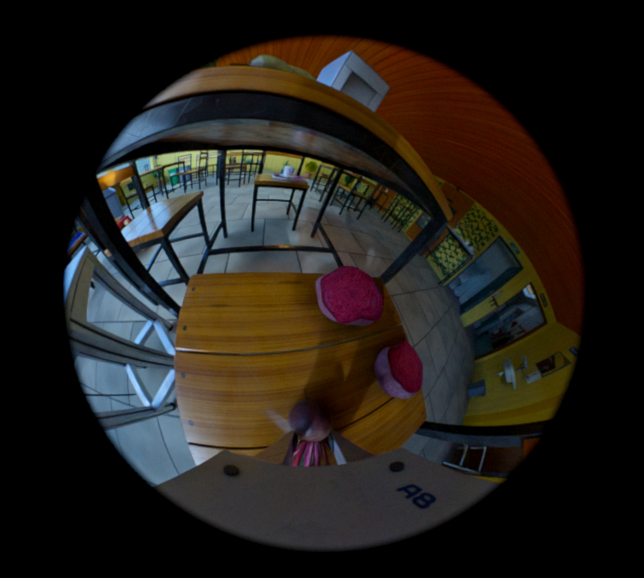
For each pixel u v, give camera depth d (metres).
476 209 1.023
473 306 1.567
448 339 1.129
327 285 0.161
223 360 0.104
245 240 0.799
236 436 0.055
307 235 1.082
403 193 0.300
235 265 0.662
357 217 1.868
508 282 0.702
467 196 1.081
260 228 0.931
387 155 0.087
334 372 0.148
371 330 0.206
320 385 0.132
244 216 0.964
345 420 0.110
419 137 0.620
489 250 1.455
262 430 0.074
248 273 0.180
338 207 1.983
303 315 0.179
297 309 0.180
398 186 0.305
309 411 0.082
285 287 0.192
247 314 0.148
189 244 0.572
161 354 0.127
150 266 0.231
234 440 0.050
